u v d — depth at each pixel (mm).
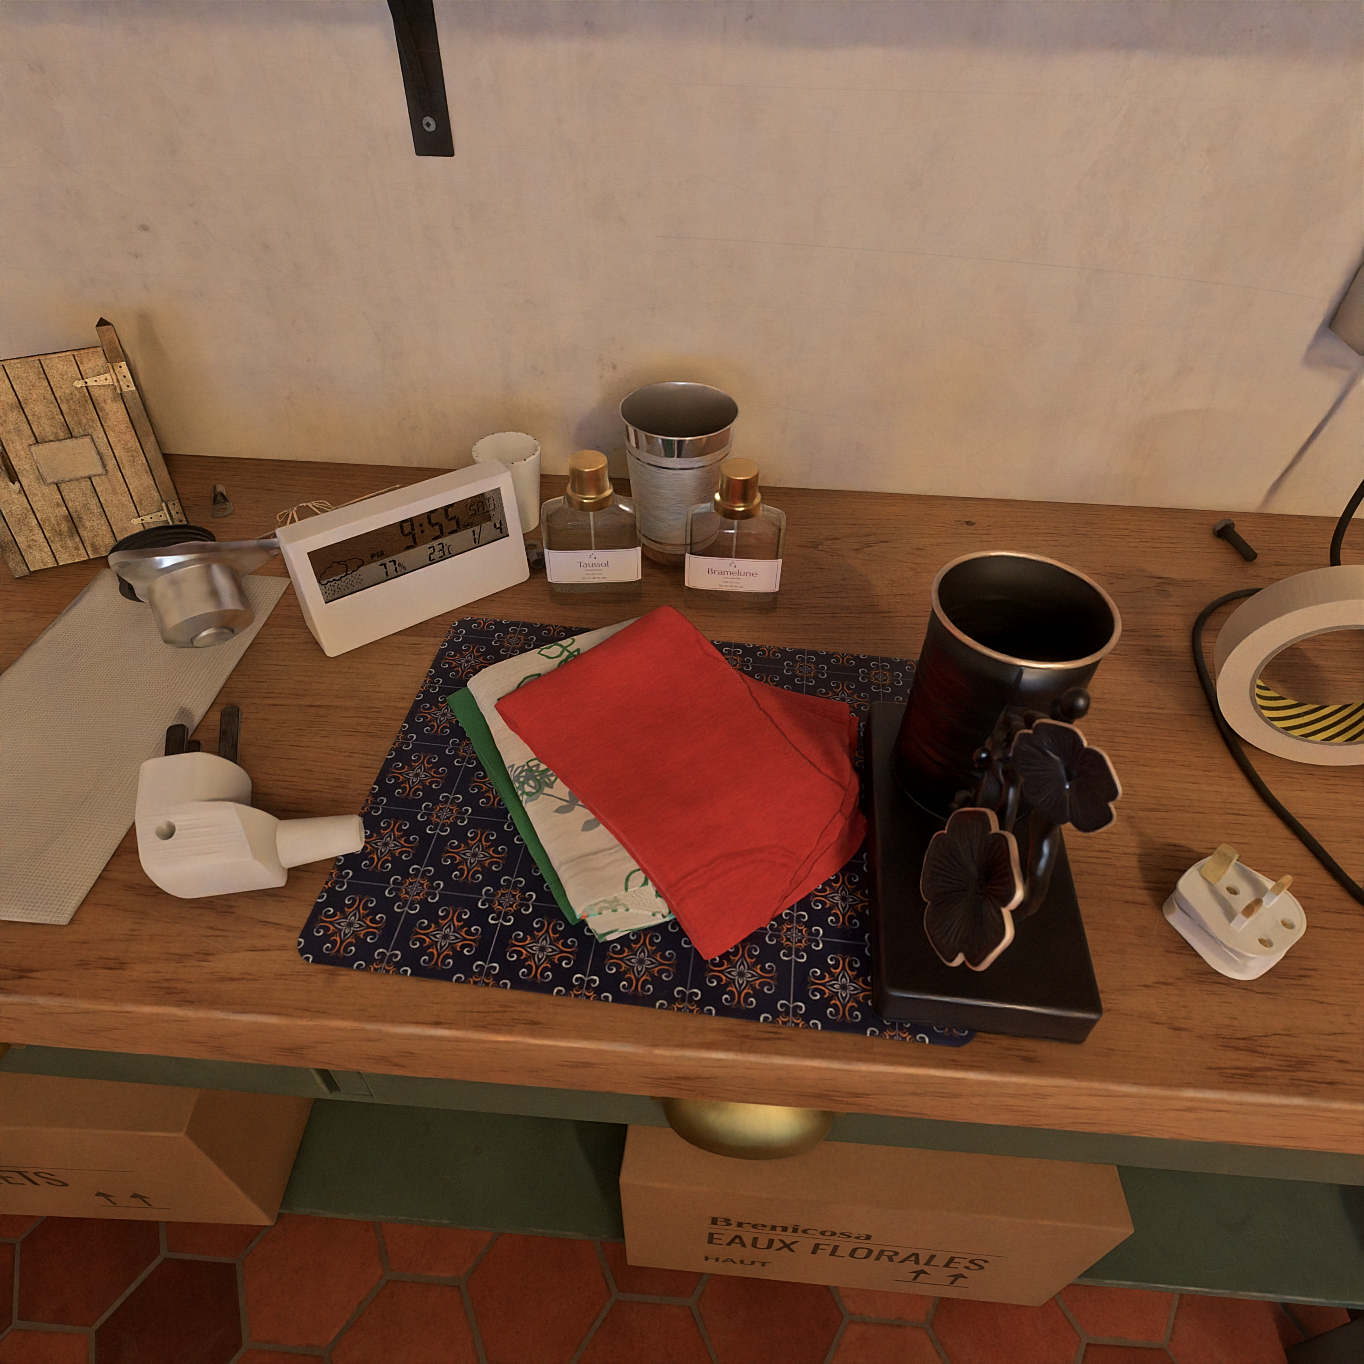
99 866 431
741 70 512
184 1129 760
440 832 449
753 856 415
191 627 504
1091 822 274
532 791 432
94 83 540
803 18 493
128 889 424
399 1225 1114
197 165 568
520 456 635
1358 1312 931
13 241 609
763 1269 880
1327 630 441
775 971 398
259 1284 1067
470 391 661
